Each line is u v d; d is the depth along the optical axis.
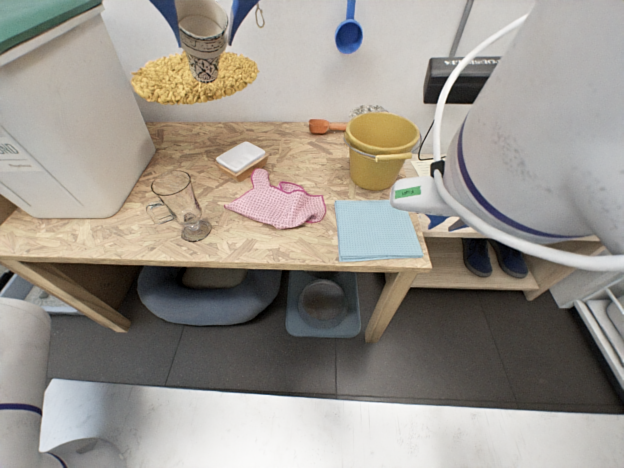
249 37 0.759
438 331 1.042
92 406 0.534
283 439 0.496
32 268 0.699
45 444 0.496
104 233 0.644
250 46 0.776
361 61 0.793
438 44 0.750
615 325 0.920
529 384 0.921
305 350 1.009
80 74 0.546
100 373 0.972
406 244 0.595
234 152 0.768
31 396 0.372
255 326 1.070
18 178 0.560
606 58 0.063
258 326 1.069
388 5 0.689
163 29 0.751
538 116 0.088
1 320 0.389
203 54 0.403
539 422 0.502
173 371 0.972
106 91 0.621
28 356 0.393
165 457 0.482
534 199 0.113
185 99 0.509
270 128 0.921
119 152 0.676
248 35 0.755
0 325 0.384
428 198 0.234
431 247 1.181
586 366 0.951
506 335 1.026
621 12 0.057
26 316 0.420
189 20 0.415
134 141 0.734
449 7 0.685
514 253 1.079
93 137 0.589
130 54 0.804
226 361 0.990
